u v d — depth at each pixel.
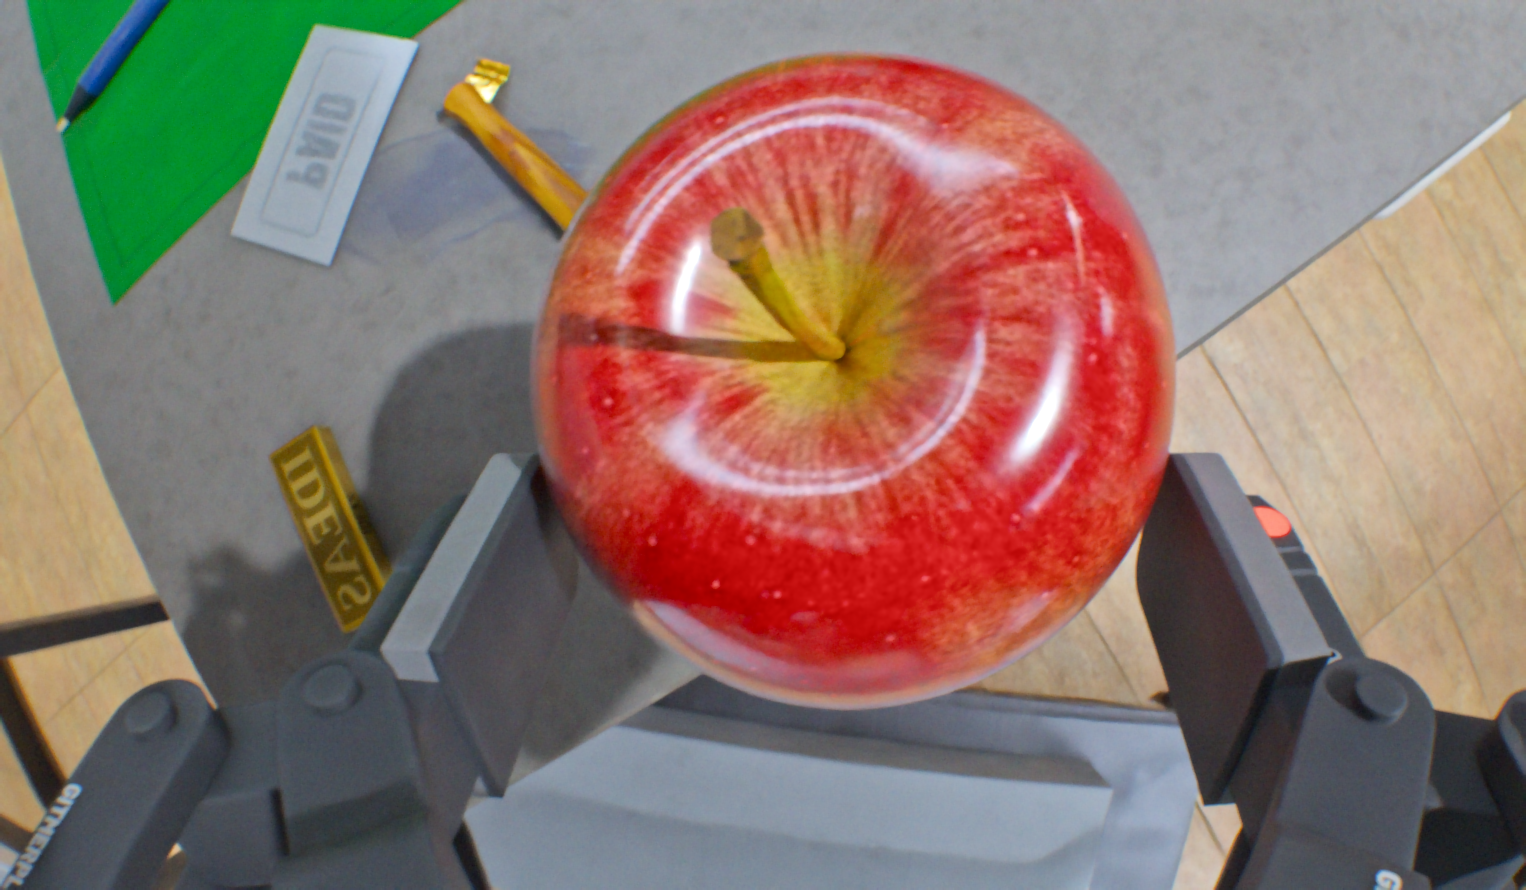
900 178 0.078
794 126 0.080
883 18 0.256
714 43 0.260
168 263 0.277
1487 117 0.238
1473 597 1.075
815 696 0.088
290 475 0.261
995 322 0.074
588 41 0.264
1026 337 0.074
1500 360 1.070
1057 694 1.132
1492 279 1.070
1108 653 1.126
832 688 0.086
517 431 0.265
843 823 0.905
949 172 0.076
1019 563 0.076
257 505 0.273
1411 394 1.086
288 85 0.272
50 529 1.266
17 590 1.276
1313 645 0.069
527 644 0.098
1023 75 0.253
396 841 0.052
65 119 0.273
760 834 0.912
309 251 0.270
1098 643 1.127
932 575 0.075
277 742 0.065
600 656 0.263
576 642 0.264
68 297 0.282
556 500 0.093
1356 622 1.094
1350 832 0.052
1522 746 0.054
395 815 0.060
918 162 0.077
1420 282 1.083
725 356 0.084
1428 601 1.083
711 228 0.055
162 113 0.277
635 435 0.082
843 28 0.257
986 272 0.075
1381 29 0.241
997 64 0.253
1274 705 0.070
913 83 0.080
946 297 0.077
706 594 0.080
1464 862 0.058
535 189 0.252
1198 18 0.248
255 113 0.273
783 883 0.910
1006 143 0.076
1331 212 0.244
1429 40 0.240
